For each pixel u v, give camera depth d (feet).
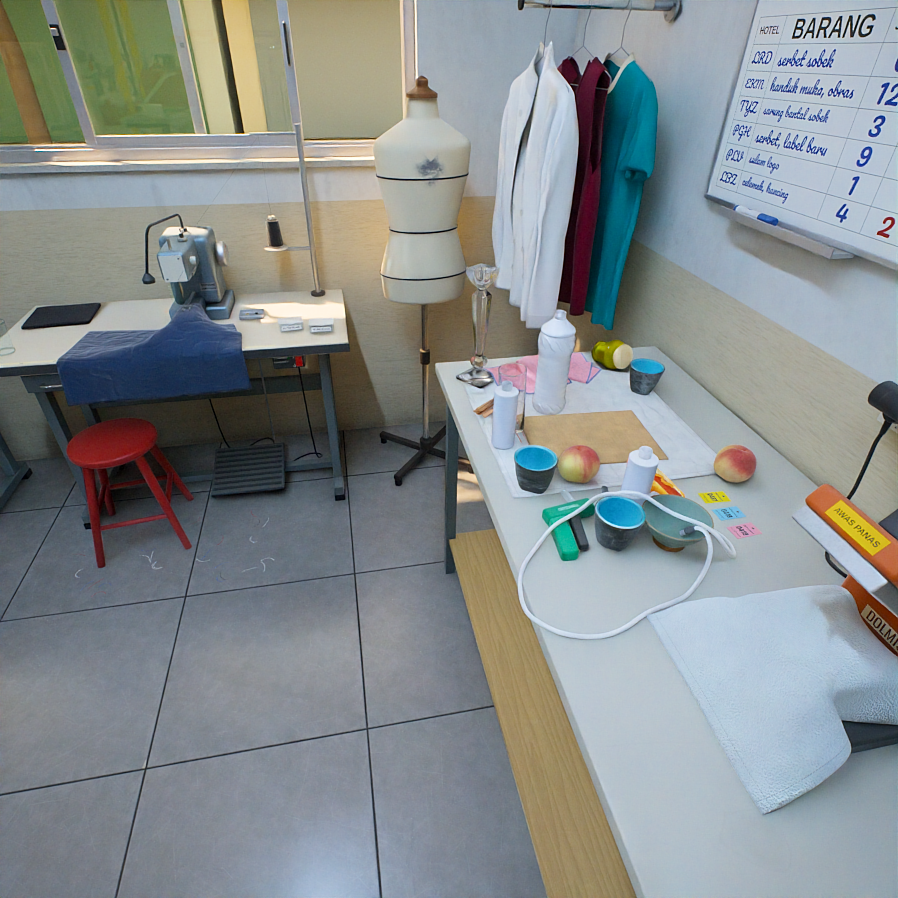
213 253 6.693
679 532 3.440
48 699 5.507
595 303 5.825
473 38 6.675
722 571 3.245
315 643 6.056
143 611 6.378
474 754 5.114
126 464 8.628
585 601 3.058
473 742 5.203
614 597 3.082
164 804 4.752
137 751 5.108
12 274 7.184
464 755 5.106
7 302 7.360
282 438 9.245
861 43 3.225
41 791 4.825
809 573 3.239
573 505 3.574
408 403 9.402
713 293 4.824
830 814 2.210
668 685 2.655
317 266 7.468
